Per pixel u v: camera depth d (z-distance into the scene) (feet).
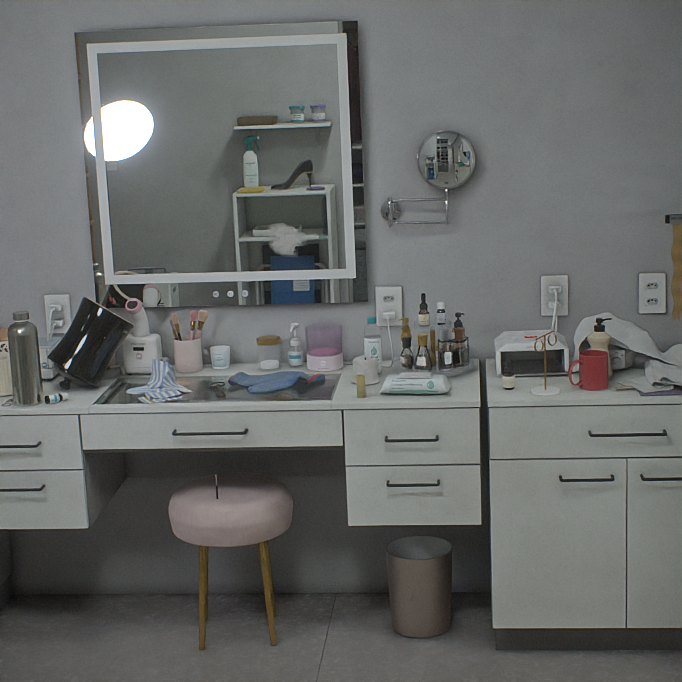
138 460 14.933
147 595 15.278
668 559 13.080
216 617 14.640
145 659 13.742
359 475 13.147
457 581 15.000
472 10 13.696
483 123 13.924
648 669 13.101
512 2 13.649
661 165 13.872
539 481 13.017
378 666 13.388
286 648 13.853
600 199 13.994
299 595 15.109
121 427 13.236
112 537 15.214
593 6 13.595
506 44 13.740
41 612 14.950
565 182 13.985
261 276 14.324
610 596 13.206
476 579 14.978
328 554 15.053
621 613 13.234
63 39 14.082
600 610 13.245
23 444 13.354
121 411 13.187
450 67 13.832
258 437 13.147
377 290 14.350
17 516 13.520
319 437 13.098
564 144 13.905
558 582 13.218
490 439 12.968
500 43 13.742
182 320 14.618
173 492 15.043
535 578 13.228
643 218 14.000
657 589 13.153
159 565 15.240
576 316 14.271
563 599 13.251
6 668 13.674
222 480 14.141
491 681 12.995
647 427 12.822
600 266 14.140
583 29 13.649
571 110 13.827
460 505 13.131
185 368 14.326
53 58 14.132
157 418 13.187
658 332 14.238
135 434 13.240
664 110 13.754
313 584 15.142
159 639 14.175
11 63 14.177
